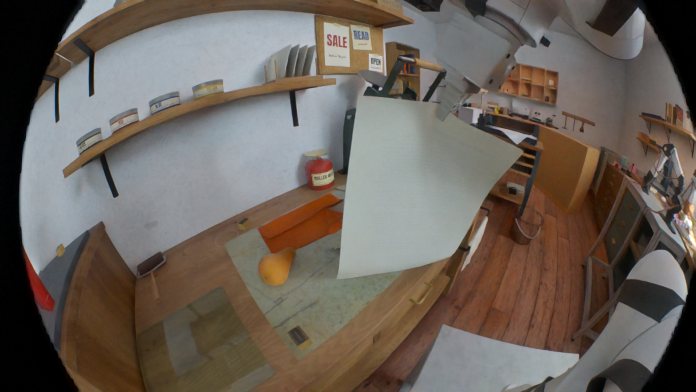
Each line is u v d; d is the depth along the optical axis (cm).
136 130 24.2
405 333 83.0
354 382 63.4
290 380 22.9
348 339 30.0
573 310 78.6
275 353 26.9
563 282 101.6
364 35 74.2
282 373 23.8
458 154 26.4
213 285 38.6
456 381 26.8
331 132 84.8
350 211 28.4
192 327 28.0
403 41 267.4
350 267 33.3
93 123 18.8
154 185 41.1
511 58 13.8
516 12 9.1
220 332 28.7
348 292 38.7
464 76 15.2
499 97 302.1
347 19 66.2
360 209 28.8
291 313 34.3
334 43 66.5
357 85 85.1
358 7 53.5
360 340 29.8
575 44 138.9
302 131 74.7
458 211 32.6
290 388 21.6
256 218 63.0
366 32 74.1
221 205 60.6
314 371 24.7
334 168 93.1
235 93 39.0
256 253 48.7
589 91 162.8
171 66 32.8
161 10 17.3
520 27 10.3
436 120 24.4
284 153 72.6
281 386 21.7
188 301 33.4
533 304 95.9
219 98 36.7
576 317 73.0
